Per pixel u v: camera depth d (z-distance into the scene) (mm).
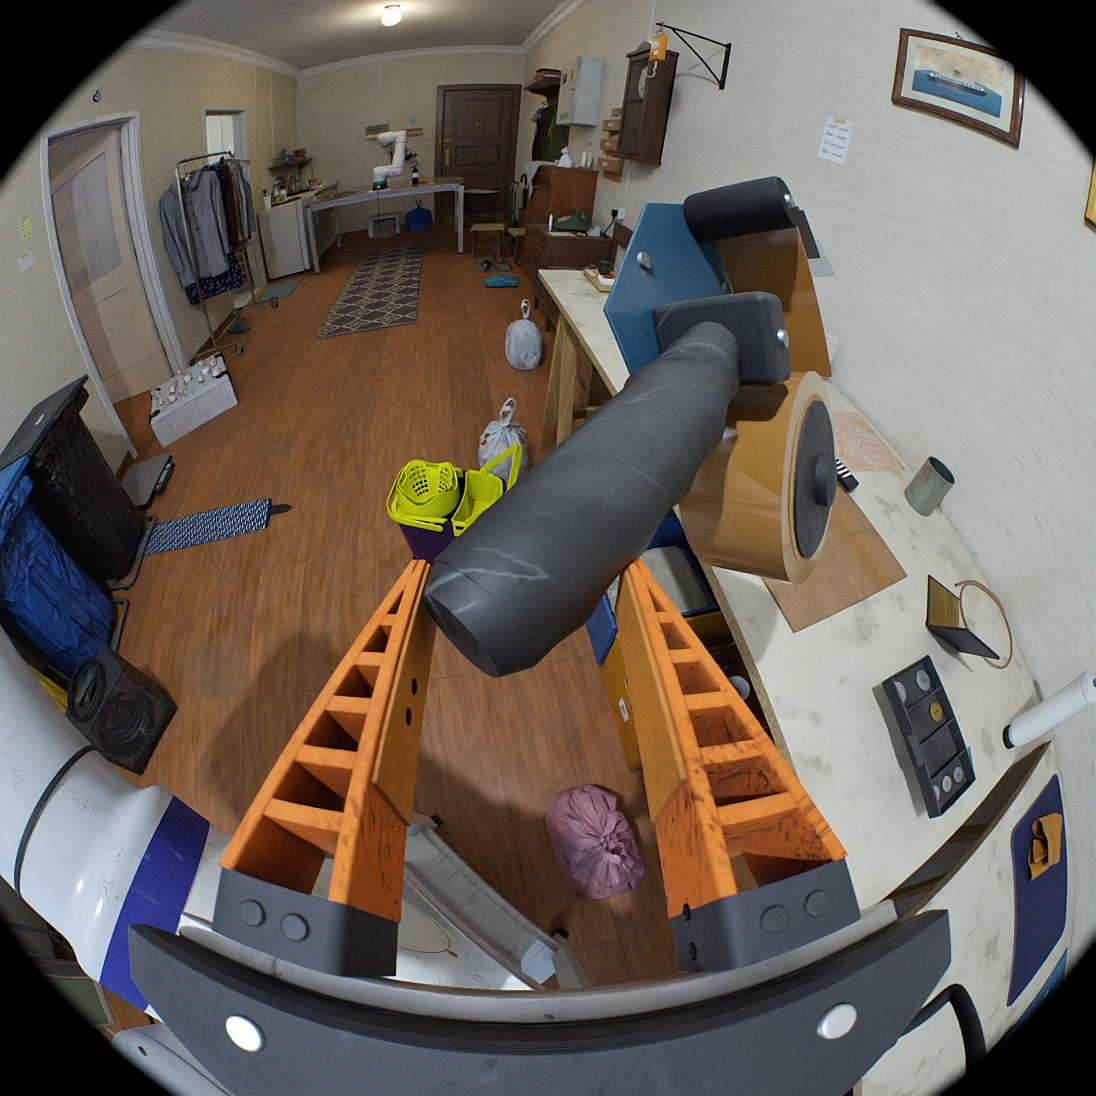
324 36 1317
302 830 52
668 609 95
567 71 1626
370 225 4199
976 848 278
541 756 1066
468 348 2304
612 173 1862
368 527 1471
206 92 963
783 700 427
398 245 3937
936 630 474
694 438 116
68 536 884
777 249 164
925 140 346
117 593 1146
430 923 210
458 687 1163
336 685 73
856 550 571
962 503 631
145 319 1641
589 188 2141
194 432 1760
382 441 1757
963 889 242
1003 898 203
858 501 651
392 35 1761
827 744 393
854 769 373
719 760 64
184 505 1455
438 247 3825
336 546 1409
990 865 250
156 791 136
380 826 59
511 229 3331
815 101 553
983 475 565
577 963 535
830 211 742
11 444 564
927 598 531
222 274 1929
